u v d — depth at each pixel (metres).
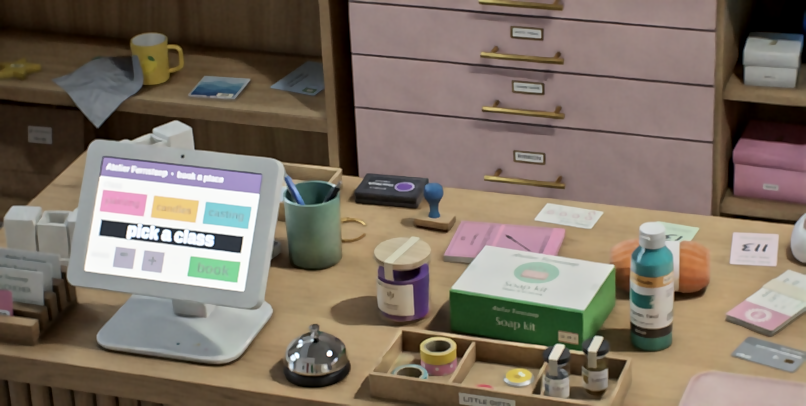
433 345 2.608
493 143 4.249
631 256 2.590
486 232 2.910
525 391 2.544
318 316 2.741
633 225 2.932
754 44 4.079
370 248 2.905
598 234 2.912
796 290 2.725
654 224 2.581
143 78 4.612
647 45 4.040
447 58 4.196
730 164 4.249
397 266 2.666
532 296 2.642
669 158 4.134
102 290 2.831
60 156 4.858
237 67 4.690
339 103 4.410
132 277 2.658
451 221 2.938
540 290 2.655
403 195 3.006
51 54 4.808
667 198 4.175
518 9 4.096
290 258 2.871
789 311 2.679
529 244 2.872
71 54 4.803
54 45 4.857
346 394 2.566
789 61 4.034
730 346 2.627
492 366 2.600
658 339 2.616
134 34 4.865
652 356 2.614
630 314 2.627
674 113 4.087
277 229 2.969
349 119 4.480
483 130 4.243
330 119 4.406
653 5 3.999
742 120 4.331
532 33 4.109
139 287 2.650
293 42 4.735
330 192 2.829
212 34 4.795
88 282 2.671
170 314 2.741
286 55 4.740
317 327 2.587
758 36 4.114
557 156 4.214
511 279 2.684
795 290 2.725
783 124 4.262
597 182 4.211
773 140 4.197
